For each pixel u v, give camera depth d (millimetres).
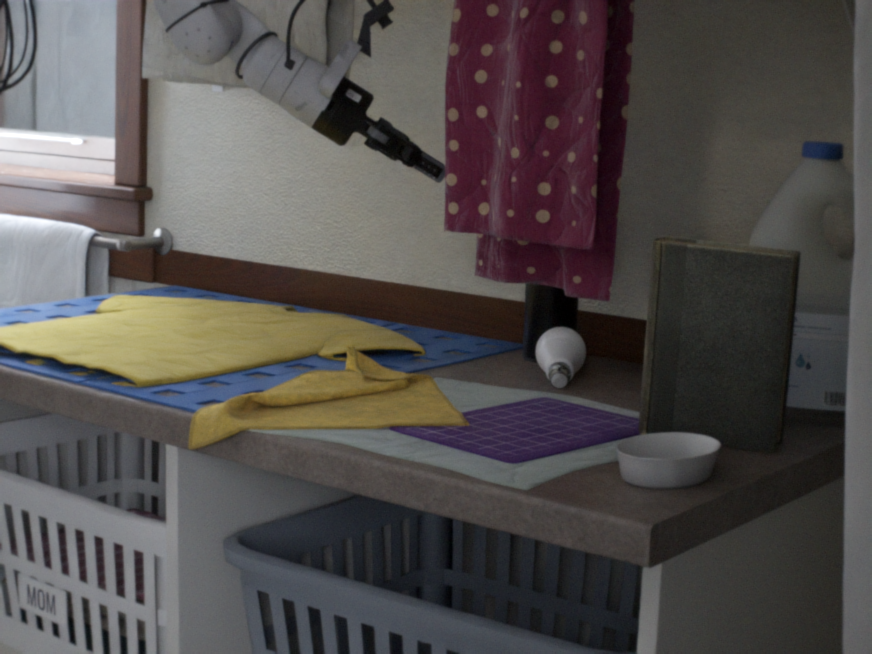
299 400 1698
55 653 1993
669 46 1946
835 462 1610
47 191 2692
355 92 1927
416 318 2234
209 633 1781
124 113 2543
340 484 1524
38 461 2311
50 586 1964
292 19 1915
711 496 1407
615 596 2059
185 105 2479
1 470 1976
